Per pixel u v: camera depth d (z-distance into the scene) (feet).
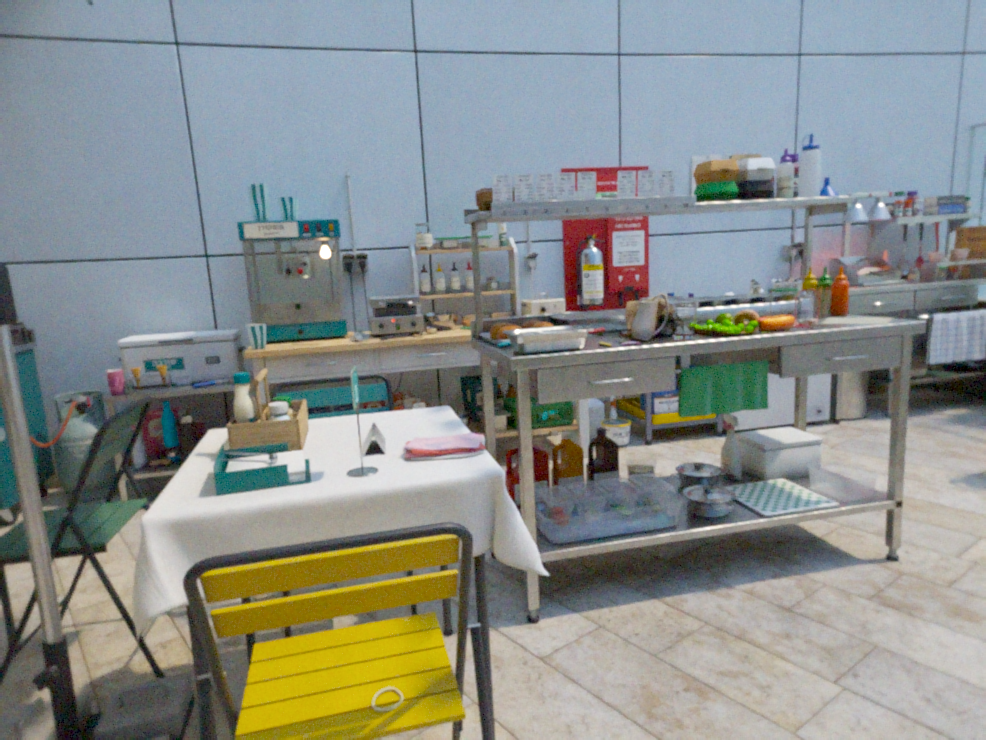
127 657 7.068
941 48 15.912
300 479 4.720
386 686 3.932
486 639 4.995
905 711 5.680
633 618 7.227
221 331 12.559
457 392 14.483
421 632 4.474
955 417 14.551
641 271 14.896
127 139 12.272
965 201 15.783
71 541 6.411
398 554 3.362
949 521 9.333
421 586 3.560
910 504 9.970
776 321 7.459
